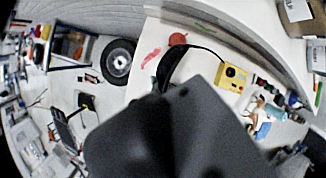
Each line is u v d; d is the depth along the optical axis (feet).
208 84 0.176
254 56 1.434
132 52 3.772
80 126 5.363
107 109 4.992
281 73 1.303
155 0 0.984
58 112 2.524
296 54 0.257
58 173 3.925
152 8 1.124
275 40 0.255
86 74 4.461
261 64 1.580
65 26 1.860
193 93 0.183
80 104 4.510
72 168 6.186
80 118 5.200
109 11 1.423
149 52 1.577
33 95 4.917
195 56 1.592
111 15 1.639
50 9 0.656
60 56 3.544
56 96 4.866
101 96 4.826
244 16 0.244
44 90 4.755
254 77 1.609
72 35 2.911
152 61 1.604
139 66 1.625
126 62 4.043
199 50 1.569
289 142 6.749
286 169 2.595
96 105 4.949
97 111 5.035
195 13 1.089
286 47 0.256
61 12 1.028
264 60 1.319
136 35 3.417
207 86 0.173
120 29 2.846
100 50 4.284
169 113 0.167
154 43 1.545
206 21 1.165
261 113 1.856
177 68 1.636
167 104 0.184
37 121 5.934
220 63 1.559
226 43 1.531
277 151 6.037
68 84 4.659
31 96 4.966
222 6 0.241
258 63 1.593
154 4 1.093
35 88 4.702
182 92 0.196
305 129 6.998
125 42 3.674
